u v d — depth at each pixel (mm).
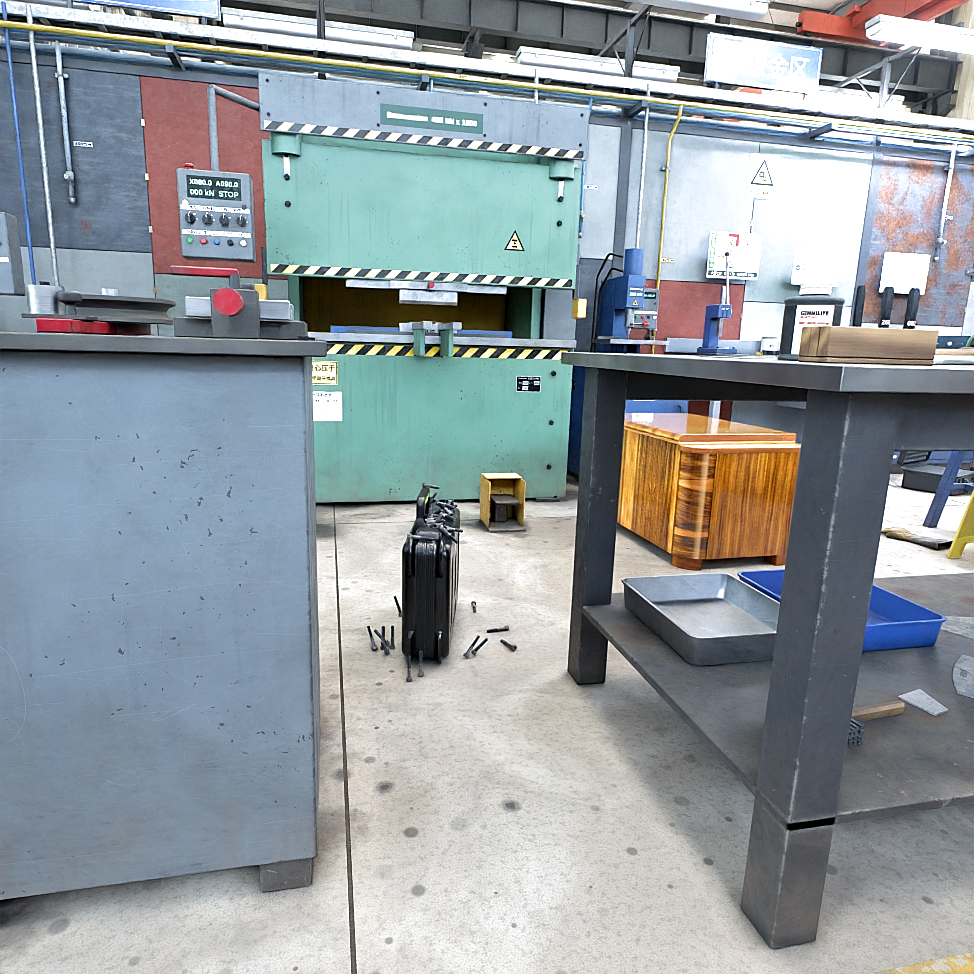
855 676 911
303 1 16414
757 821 1012
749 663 1416
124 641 923
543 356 3645
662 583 1736
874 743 1136
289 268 3298
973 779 1046
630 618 1634
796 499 913
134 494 886
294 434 914
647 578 1724
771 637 1410
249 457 907
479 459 3690
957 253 5392
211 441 892
